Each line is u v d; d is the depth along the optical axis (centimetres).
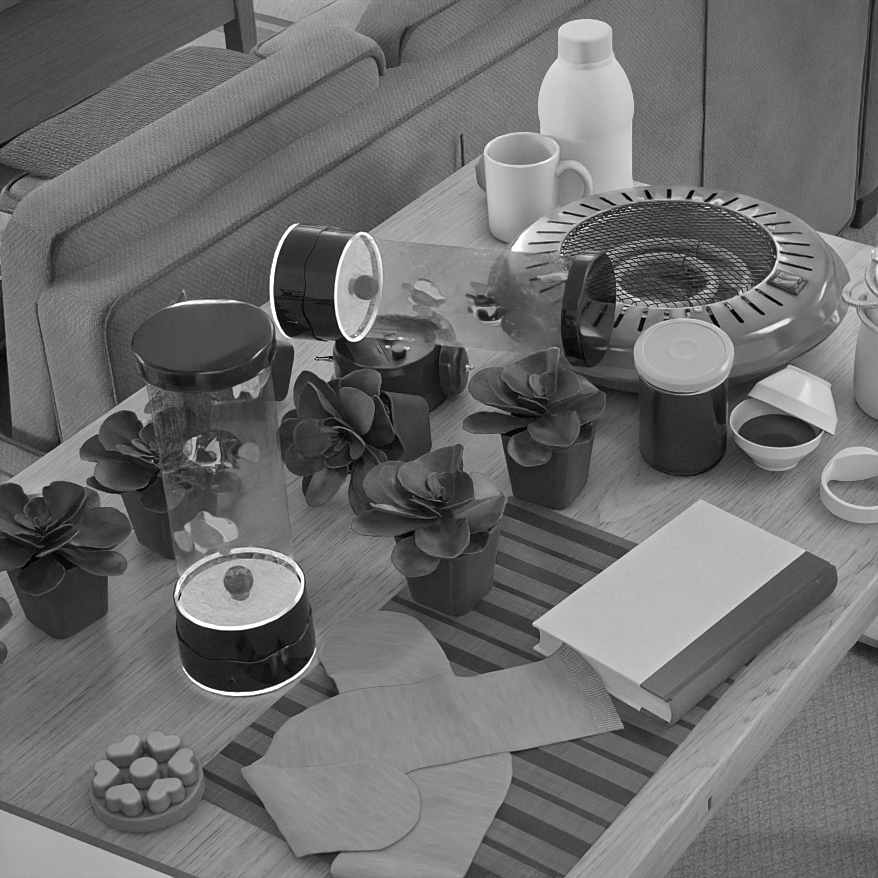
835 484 172.8
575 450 168.2
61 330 200.0
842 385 185.3
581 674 153.3
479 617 160.5
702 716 149.7
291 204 214.3
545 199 207.4
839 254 205.1
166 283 201.7
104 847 141.7
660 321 180.0
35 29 365.8
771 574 158.7
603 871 137.7
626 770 145.5
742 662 153.0
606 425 182.0
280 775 145.5
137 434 167.0
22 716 153.9
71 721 153.2
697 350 169.0
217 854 141.0
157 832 143.0
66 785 147.5
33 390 210.2
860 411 181.7
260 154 218.2
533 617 160.2
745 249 195.4
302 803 142.8
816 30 308.4
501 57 239.8
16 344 207.7
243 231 209.2
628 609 156.1
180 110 214.9
